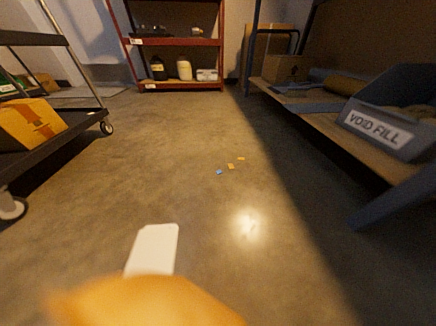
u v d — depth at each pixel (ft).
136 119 3.822
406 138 1.269
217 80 6.106
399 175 1.170
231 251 1.351
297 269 1.243
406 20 2.358
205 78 6.027
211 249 1.364
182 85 5.926
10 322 0.997
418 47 2.242
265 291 1.130
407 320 1.012
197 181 2.057
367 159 1.356
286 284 1.164
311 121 2.068
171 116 3.999
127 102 5.001
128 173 2.182
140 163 2.371
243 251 1.351
